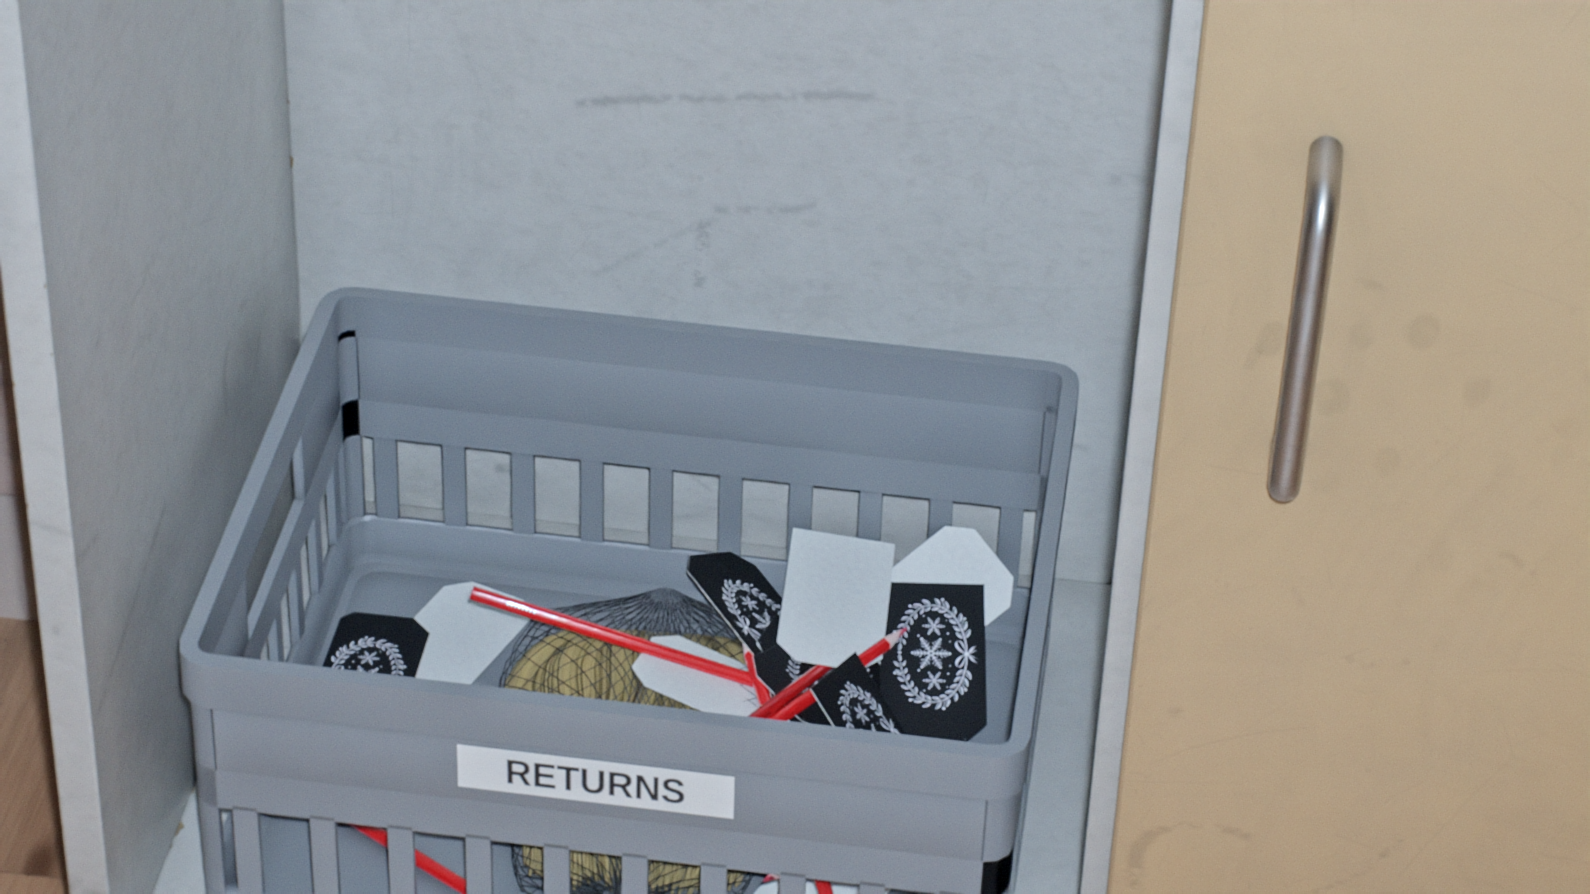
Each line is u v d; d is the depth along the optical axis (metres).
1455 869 1.572
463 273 1.935
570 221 1.907
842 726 1.809
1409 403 1.439
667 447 1.910
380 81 1.873
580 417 1.906
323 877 1.731
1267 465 1.465
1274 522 1.480
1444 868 1.572
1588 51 1.340
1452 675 1.512
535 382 1.897
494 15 1.842
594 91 1.860
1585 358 1.416
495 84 1.865
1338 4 1.343
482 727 1.660
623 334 1.872
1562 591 1.481
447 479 1.942
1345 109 1.368
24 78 1.463
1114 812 1.611
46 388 1.550
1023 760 1.640
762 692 1.833
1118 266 1.878
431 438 1.927
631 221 1.902
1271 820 1.570
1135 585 1.538
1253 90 1.368
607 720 1.648
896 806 1.658
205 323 1.778
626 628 1.937
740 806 1.671
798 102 1.848
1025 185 1.858
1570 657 1.499
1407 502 1.466
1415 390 1.435
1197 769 1.559
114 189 1.602
